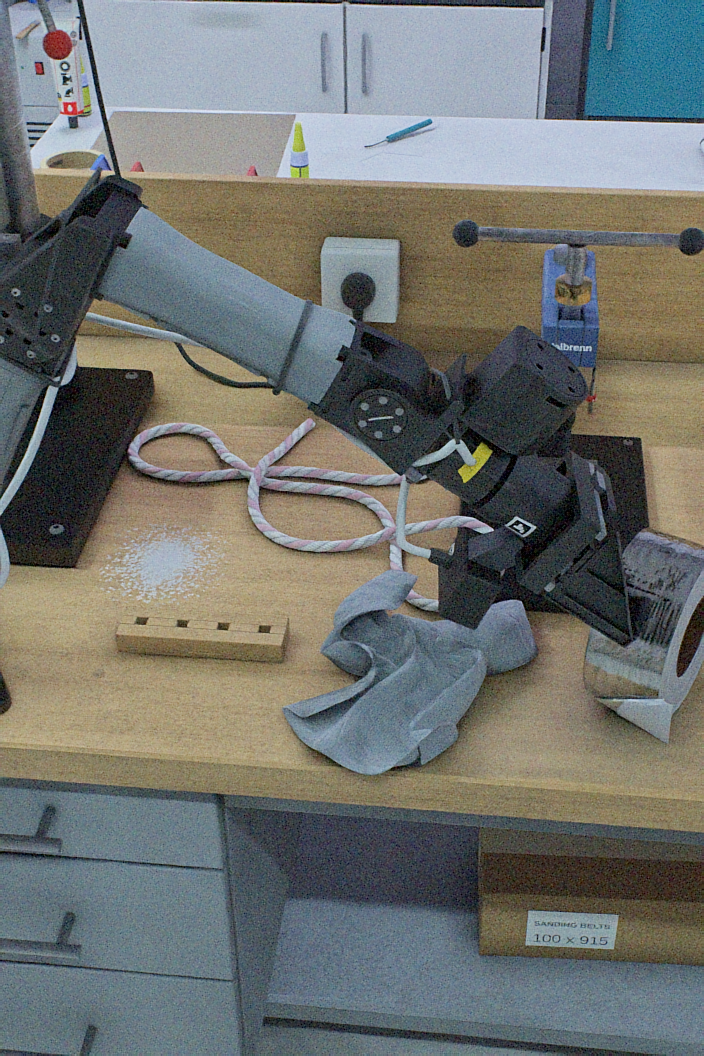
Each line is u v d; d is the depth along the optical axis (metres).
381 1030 1.953
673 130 2.222
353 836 1.976
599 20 3.826
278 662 1.211
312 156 2.153
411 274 1.598
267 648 1.202
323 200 1.559
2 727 1.150
